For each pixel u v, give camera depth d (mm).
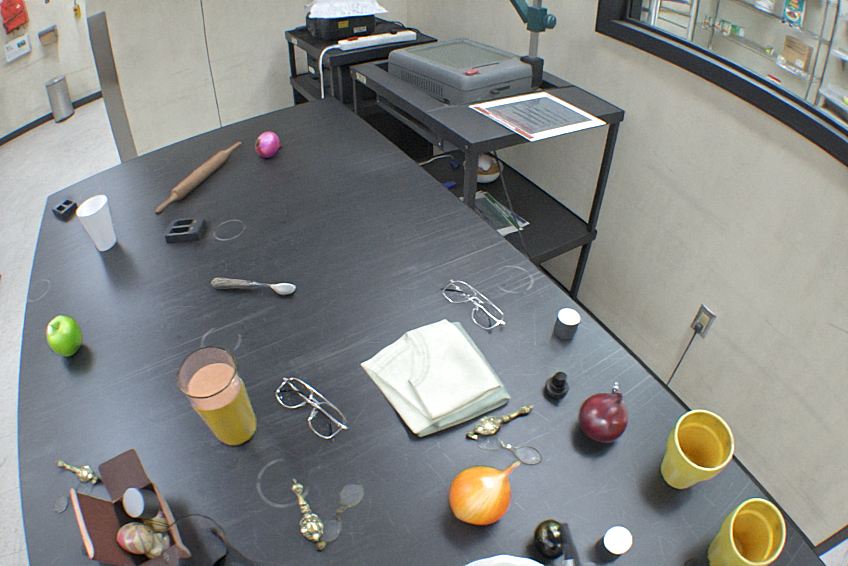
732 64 1070
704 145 1234
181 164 1317
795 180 992
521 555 565
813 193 951
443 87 1405
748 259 1227
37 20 3521
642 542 563
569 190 1861
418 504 623
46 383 723
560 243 1655
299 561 553
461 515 569
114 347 802
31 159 3592
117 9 1550
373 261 987
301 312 882
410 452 683
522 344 833
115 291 915
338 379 776
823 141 860
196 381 624
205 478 631
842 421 1002
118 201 1183
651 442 683
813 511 1130
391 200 1148
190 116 2105
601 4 1319
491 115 1281
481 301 908
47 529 514
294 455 672
